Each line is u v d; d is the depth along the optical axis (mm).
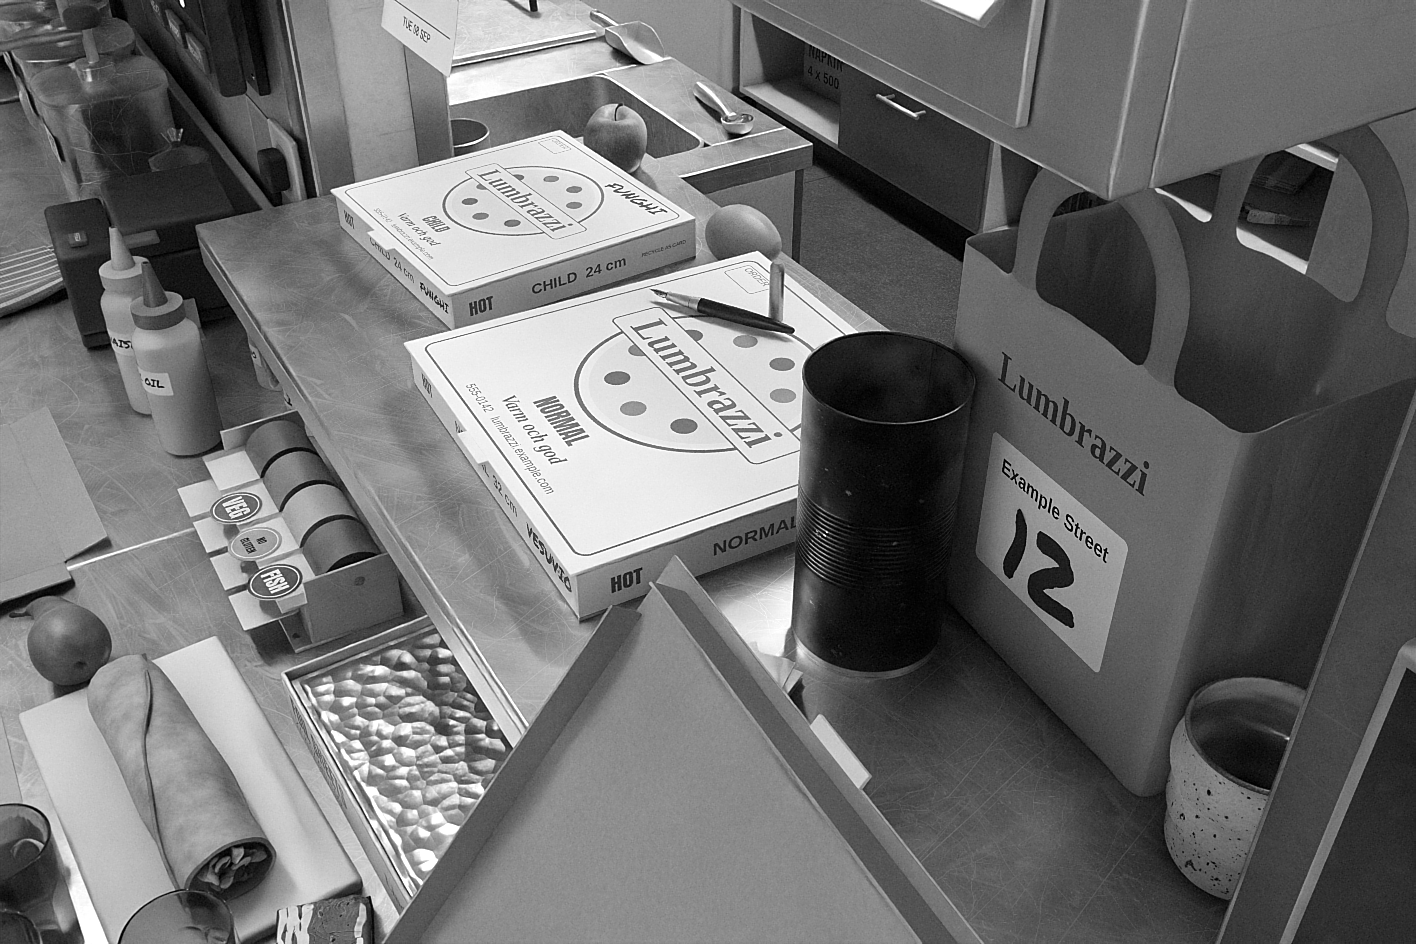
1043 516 821
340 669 1078
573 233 1305
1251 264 816
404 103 1475
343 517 1193
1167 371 690
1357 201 2495
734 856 679
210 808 940
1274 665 795
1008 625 890
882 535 822
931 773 830
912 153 3604
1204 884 744
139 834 988
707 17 4291
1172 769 732
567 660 909
